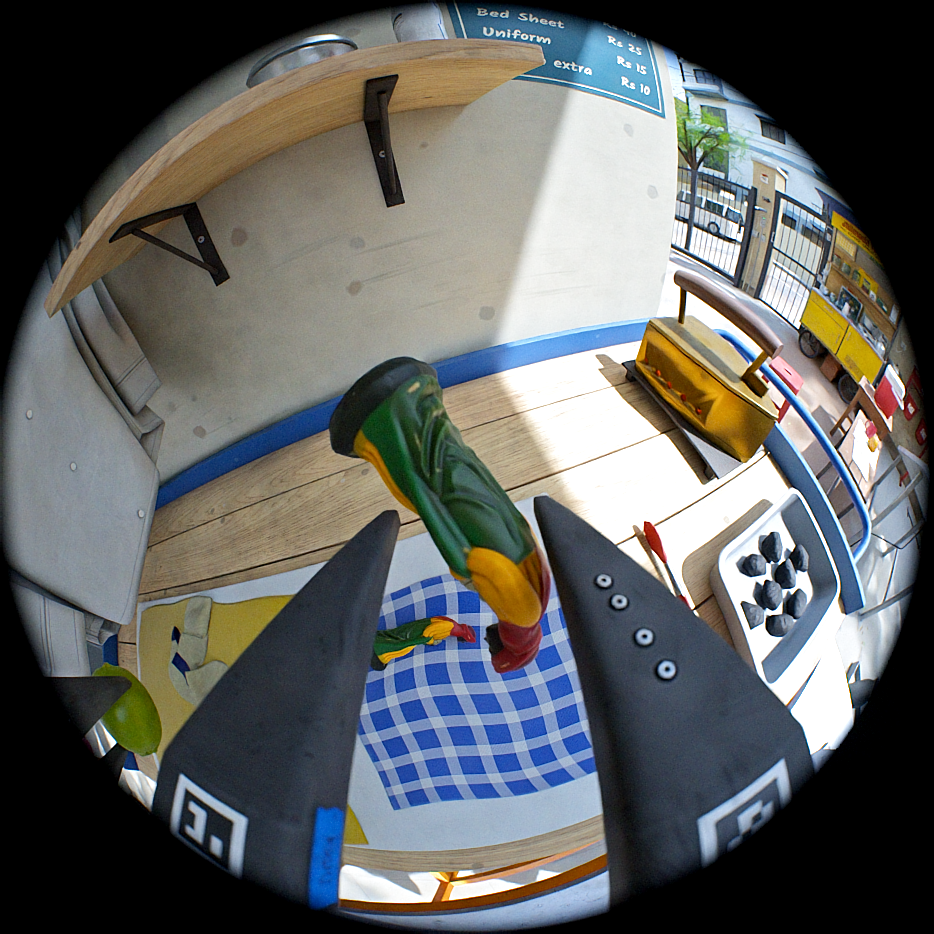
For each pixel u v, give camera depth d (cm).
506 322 47.7
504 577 7.4
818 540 19.4
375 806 16.2
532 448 41.2
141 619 29.9
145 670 23.5
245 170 15.8
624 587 5.4
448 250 35.2
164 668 24.6
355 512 39.5
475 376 50.6
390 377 8.7
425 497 8.4
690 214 256.6
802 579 20.6
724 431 30.9
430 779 18.6
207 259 22.7
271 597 32.2
